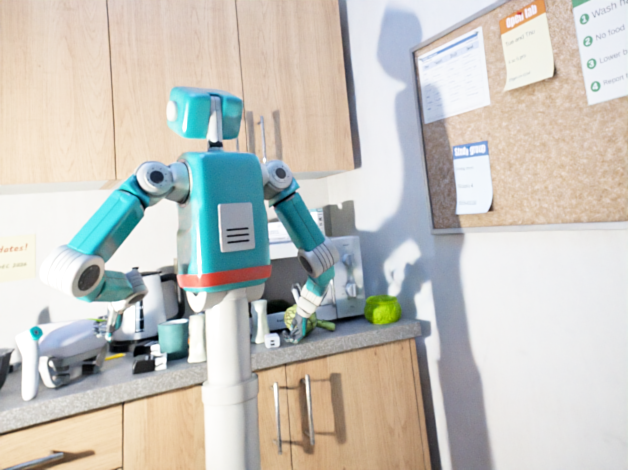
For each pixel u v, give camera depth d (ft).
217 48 6.257
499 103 4.854
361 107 6.941
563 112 4.297
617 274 4.006
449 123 5.424
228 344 3.863
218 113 4.234
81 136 5.492
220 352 3.859
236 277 3.870
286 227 4.479
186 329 5.103
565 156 4.288
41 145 5.333
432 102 5.640
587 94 4.117
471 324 5.289
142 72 5.847
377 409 5.483
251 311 5.445
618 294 4.007
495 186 4.912
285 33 6.672
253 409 3.867
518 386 4.825
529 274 4.668
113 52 5.755
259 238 4.028
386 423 5.501
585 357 4.255
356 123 7.055
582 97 4.158
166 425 4.644
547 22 4.415
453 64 5.357
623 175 3.901
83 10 5.700
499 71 4.851
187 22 6.153
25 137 5.289
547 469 4.614
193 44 6.141
